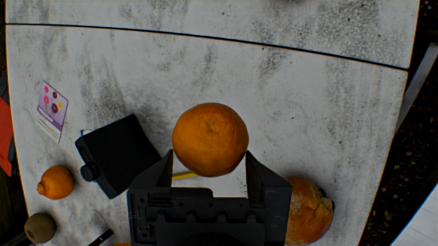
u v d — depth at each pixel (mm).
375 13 343
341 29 365
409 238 465
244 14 407
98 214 638
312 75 395
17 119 672
